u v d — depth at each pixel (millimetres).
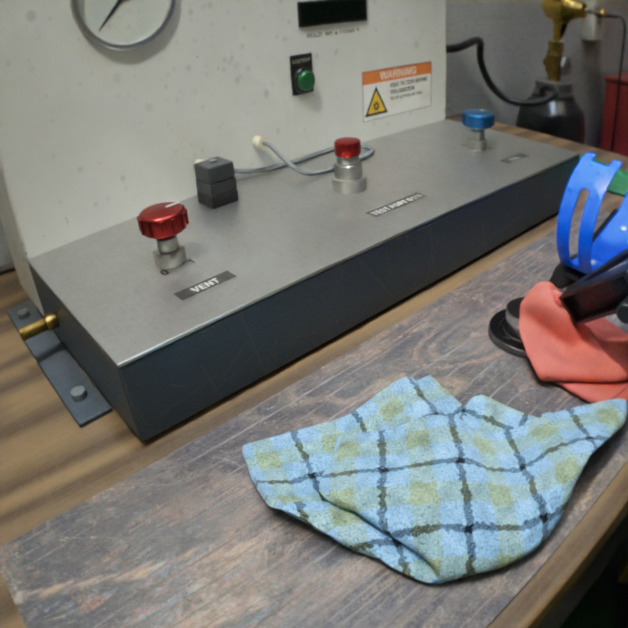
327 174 595
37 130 435
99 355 368
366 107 673
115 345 355
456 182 561
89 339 374
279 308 410
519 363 426
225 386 404
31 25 393
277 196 549
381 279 475
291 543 306
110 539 309
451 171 589
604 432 318
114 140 487
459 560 269
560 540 292
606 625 1028
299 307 423
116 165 499
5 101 406
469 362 432
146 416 367
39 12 393
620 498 313
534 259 563
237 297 395
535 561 283
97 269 445
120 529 316
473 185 553
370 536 291
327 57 605
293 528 315
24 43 396
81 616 265
